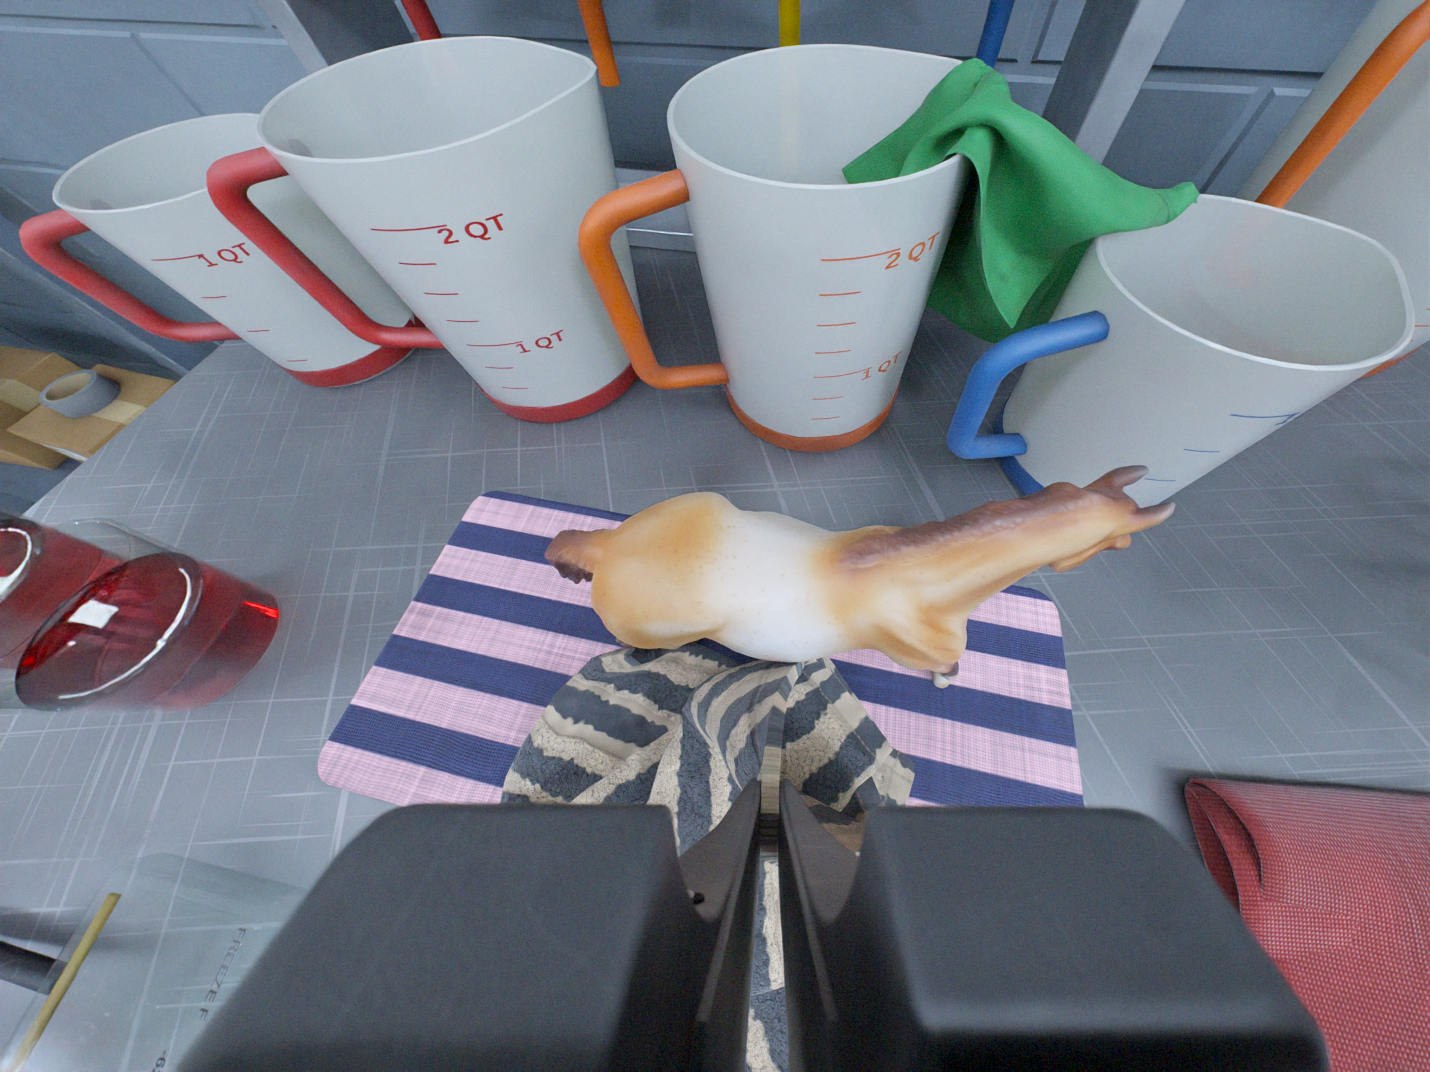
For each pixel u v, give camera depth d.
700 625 0.152
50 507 0.320
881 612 0.152
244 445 0.345
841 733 0.219
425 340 0.330
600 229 0.206
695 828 0.183
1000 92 0.193
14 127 0.748
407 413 0.358
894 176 0.281
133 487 0.327
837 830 0.147
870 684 0.246
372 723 0.242
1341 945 0.184
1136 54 0.284
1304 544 0.285
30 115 0.717
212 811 0.225
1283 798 0.207
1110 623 0.262
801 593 0.156
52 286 0.917
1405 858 0.193
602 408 0.356
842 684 0.235
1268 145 0.451
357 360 0.360
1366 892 0.187
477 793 0.225
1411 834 0.199
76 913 0.206
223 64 0.591
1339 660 0.249
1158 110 0.447
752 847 0.088
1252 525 0.292
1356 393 0.347
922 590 0.149
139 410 1.091
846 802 0.209
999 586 0.151
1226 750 0.229
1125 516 0.140
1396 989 0.179
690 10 0.455
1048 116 0.385
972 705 0.240
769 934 0.170
